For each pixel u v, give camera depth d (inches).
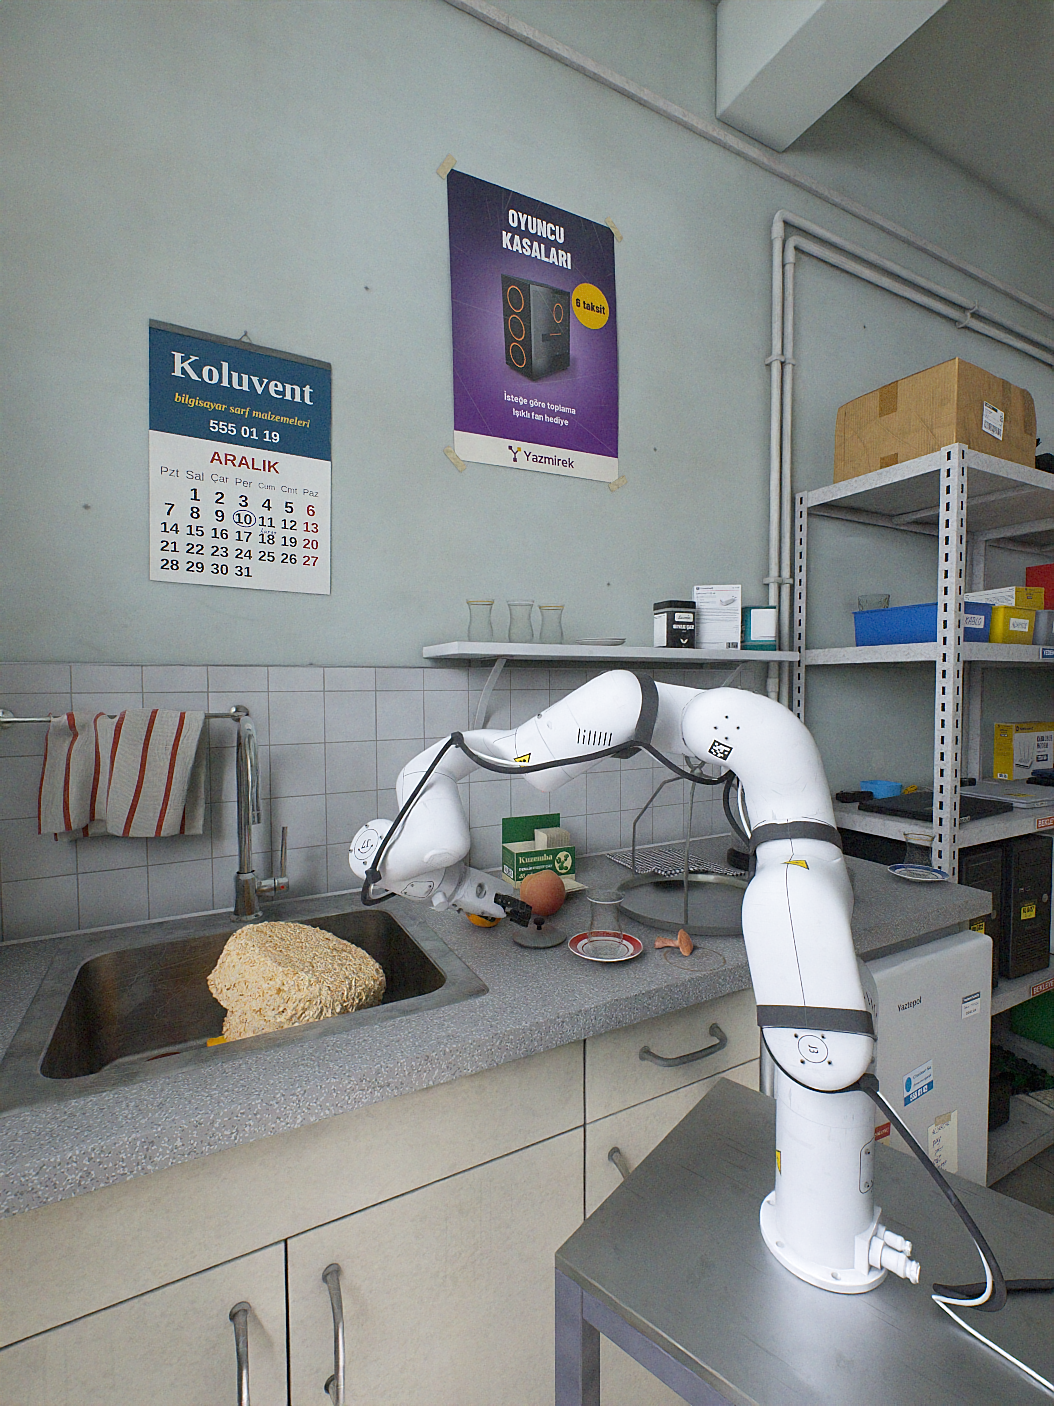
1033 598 78.22
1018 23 66.79
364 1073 26.98
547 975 35.78
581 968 36.64
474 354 53.92
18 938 40.68
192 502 44.55
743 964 37.25
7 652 40.21
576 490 59.24
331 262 48.47
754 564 70.17
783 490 70.38
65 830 39.42
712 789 67.93
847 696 78.25
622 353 61.11
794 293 71.63
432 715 53.08
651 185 62.02
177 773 41.65
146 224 42.87
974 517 80.36
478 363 54.13
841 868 25.29
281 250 46.81
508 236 55.06
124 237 42.33
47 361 40.65
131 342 42.71
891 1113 22.20
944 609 57.99
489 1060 29.72
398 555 51.64
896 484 66.95
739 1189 29.65
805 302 72.49
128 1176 23.07
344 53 48.39
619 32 59.73
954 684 57.64
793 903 22.79
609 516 61.05
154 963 40.31
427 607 52.92
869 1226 25.53
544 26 56.10
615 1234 27.25
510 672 56.31
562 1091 33.54
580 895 49.36
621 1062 35.29
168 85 43.19
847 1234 25.07
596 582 60.61
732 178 66.80
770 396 70.43
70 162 40.85
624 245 60.79
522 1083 32.40
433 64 51.61
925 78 72.82
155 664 43.65
